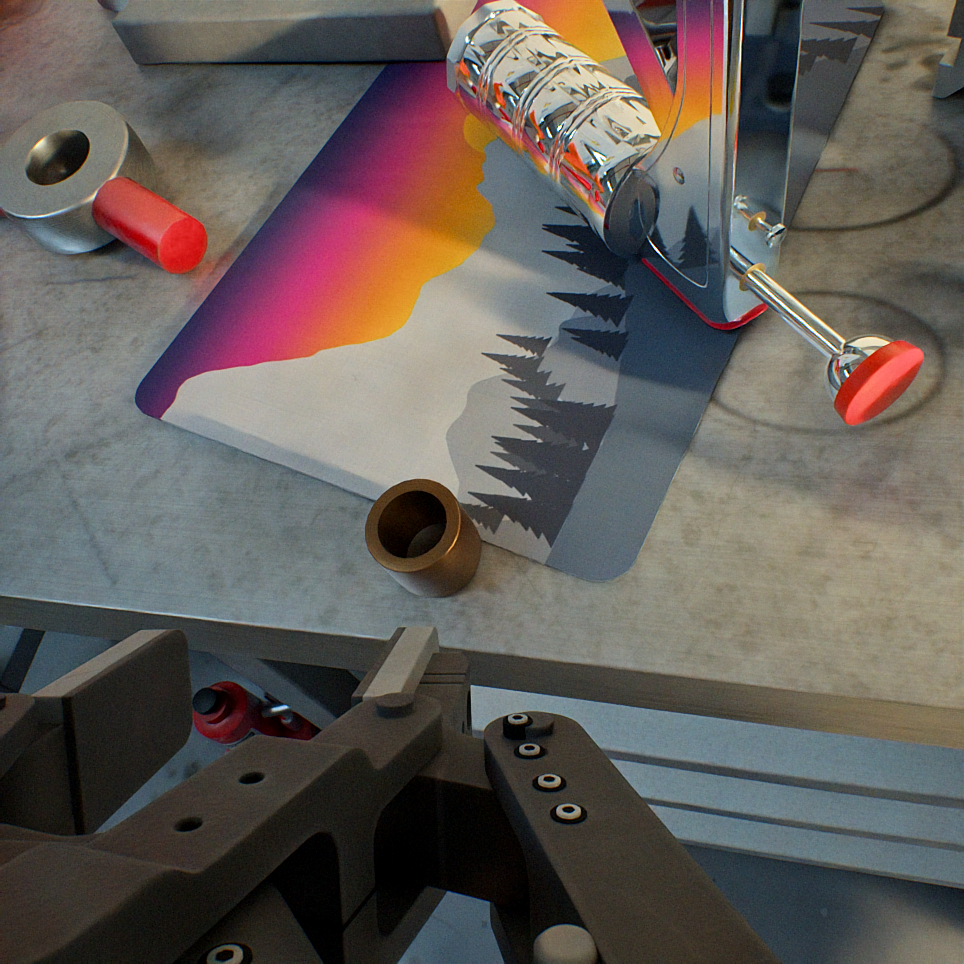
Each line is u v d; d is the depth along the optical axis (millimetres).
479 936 1027
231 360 387
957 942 919
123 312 424
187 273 429
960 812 561
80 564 351
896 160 363
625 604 290
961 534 277
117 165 425
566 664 287
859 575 277
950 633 262
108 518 360
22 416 403
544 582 301
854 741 474
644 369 334
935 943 922
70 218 424
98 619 354
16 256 468
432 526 323
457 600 305
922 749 464
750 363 328
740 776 494
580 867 73
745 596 282
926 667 259
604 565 296
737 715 299
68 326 428
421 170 425
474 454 332
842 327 327
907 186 355
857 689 260
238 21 485
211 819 74
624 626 286
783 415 313
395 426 348
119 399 394
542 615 294
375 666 130
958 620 264
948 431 296
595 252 372
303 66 500
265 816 74
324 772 82
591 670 287
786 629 274
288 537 335
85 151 456
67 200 422
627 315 350
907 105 378
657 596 289
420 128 442
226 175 463
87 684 127
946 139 363
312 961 66
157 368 395
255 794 78
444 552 279
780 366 324
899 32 404
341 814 85
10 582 354
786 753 479
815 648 269
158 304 422
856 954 933
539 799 85
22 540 364
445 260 390
